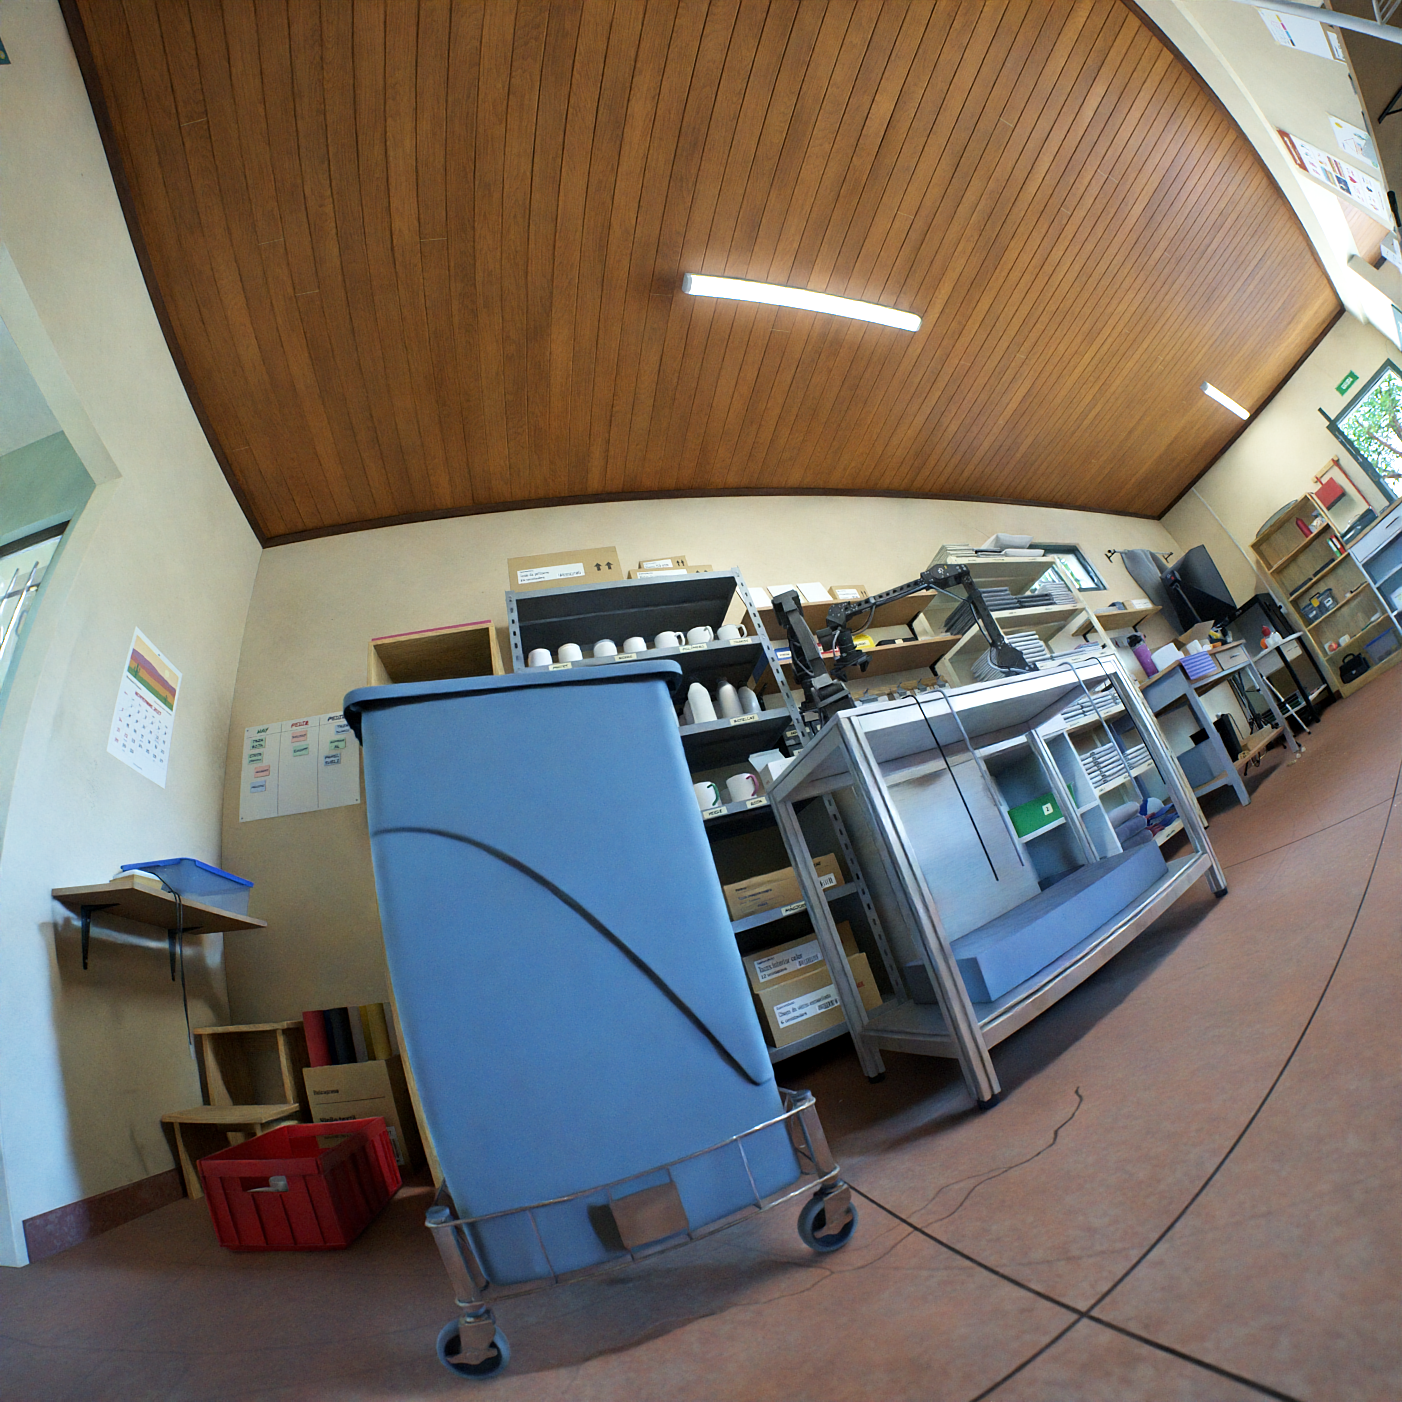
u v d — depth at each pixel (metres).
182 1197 0.623
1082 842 1.548
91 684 0.904
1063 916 1.016
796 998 1.361
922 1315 0.302
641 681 0.807
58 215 0.446
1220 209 1.554
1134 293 2.141
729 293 1.845
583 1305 0.433
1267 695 2.513
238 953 1.324
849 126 1.320
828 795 1.684
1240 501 3.749
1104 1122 0.503
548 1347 0.342
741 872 1.921
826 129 1.325
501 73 0.923
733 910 1.455
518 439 2.242
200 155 0.704
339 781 1.716
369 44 0.683
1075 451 3.405
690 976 0.615
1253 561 3.761
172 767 1.260
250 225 0.994
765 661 2.201
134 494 1.089
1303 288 1.993
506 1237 0.393
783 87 1.161
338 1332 0.314
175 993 0.986
